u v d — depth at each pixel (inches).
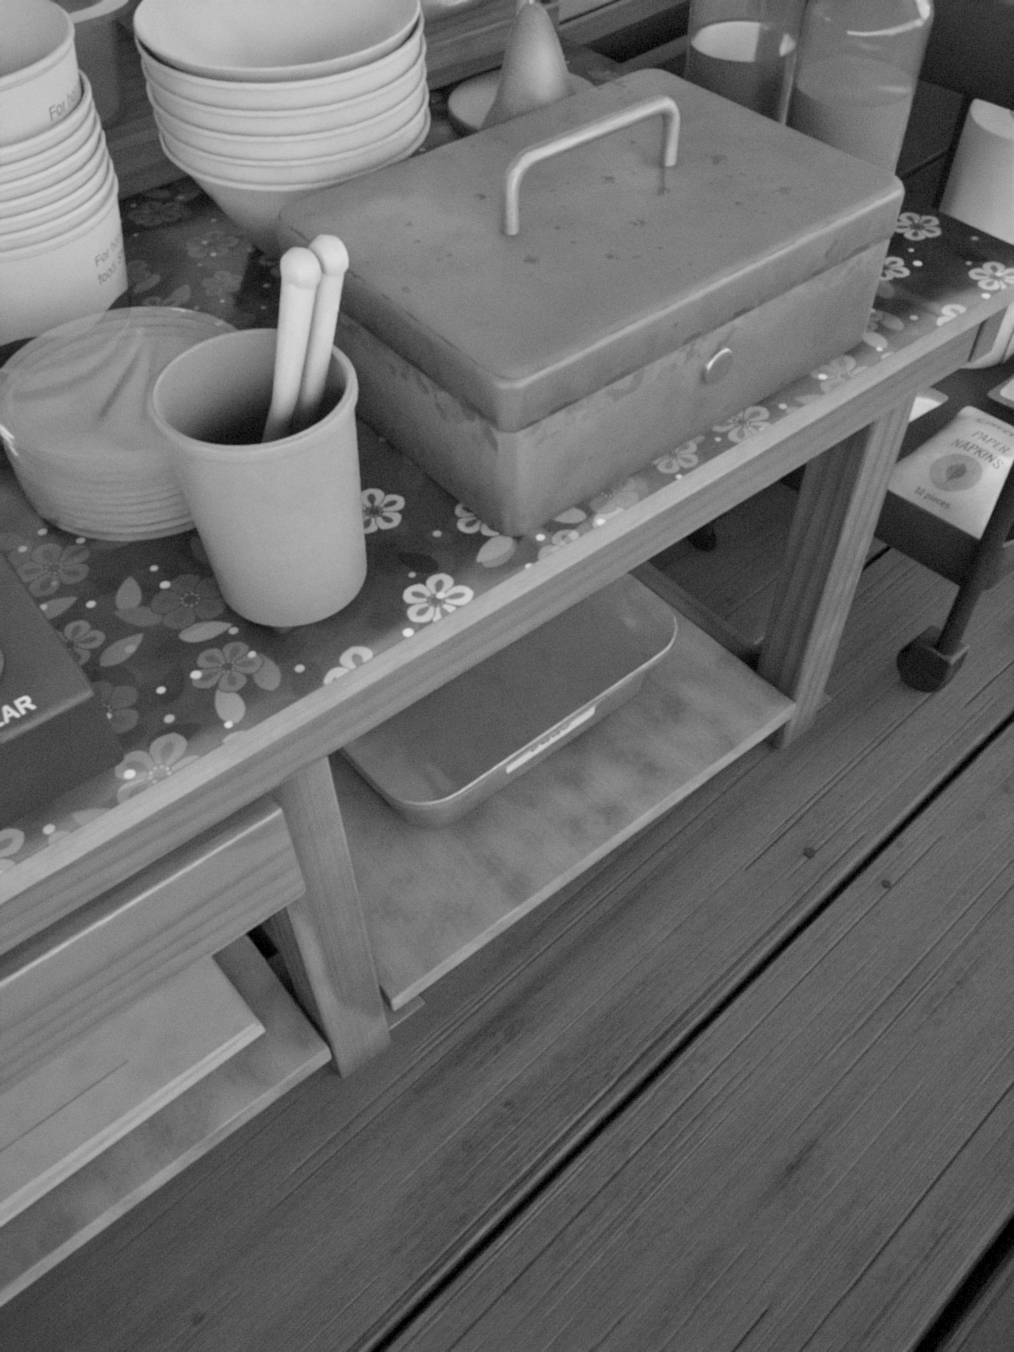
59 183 21.35
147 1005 29.63
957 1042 32.75
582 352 18.39
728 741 36.01
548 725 32.90
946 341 25.45
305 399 17.67
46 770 16.04
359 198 21.49
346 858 24.96
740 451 22.56
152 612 19.51
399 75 23.57
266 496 16.76
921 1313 28.39
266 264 26.75
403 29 23.15
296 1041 29.91
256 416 18.92
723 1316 28.38
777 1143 31.01
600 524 20.78
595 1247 29.41
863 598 44.14
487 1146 31.06
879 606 43.85
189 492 17.29
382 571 20.08
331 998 28.58
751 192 21.39
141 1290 28.96
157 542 20.64
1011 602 43.86
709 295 19.59
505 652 34.75
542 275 19.67
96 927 18.78
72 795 17.06
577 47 34.32
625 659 34.49
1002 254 26.44
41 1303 28.83
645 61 71.42
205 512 17.37
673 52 72.19
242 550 17.71
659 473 21.65
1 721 15.29
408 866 33.25
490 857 33.40
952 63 28.97
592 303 19.09
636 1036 32.98
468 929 31.91
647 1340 28.07
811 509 32.11
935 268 26.15
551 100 26.09
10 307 22.53
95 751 16.43
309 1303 28.70
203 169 24.06
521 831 33.97
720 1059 32.51
